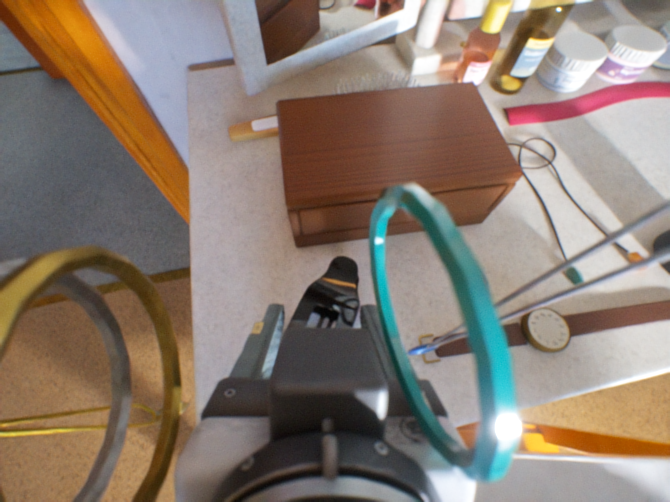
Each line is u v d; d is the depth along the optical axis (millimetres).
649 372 235
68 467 833
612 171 320
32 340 979
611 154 330
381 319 111
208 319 253
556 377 233
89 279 1069
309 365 86
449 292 263
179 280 1068
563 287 265
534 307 88
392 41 437
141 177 1264
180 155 533
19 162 1299
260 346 158
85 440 860
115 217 1180
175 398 98
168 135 494
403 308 257
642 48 347
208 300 260
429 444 86
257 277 269
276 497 61
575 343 244
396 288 264
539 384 231
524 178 316
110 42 363
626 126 348
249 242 284
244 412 97
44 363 949
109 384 922
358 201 229
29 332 990
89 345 972
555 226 291
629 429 873
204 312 255
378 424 80
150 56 385
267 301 259
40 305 1026
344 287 227
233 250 280
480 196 244
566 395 228
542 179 316
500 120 352
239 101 366
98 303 92
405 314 255
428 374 234
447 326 250
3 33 1702
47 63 1448
